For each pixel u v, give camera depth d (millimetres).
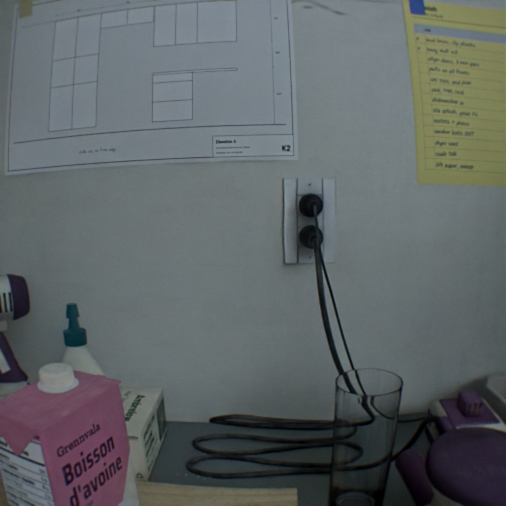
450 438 290
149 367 605
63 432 238
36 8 554
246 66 555
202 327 595
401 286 579
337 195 570
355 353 592
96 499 259
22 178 584
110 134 571
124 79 563
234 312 592
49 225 589
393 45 545
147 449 460
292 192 567
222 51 554
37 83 567
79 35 557
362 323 587
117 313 598
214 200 577
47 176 582
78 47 559
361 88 554
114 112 568
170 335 598
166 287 592
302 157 567
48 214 588
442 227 569
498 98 544
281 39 550
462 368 589
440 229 569
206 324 595
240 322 593
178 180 576
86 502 249
